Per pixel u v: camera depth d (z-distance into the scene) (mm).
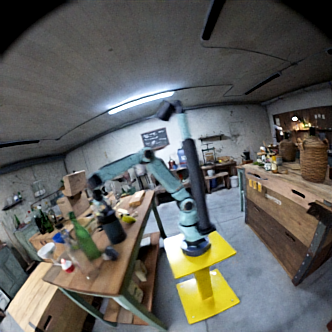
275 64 871
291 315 445
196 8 236
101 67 772
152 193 1470
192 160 459
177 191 580
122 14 220
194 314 784
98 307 898
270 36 371
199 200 512
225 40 622
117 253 553
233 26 393
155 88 1654
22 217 1666
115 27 333
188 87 1836
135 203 1207
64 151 3223
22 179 1790
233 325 604
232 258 1261
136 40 556
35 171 2231
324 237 450
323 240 459
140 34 491
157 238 1606
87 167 3551
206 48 788
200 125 3242
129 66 927
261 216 1274
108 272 486
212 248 681
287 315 467
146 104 2258
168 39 619
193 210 627
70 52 380
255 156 3525
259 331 469
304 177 663
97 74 857
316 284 525
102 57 633
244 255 1240
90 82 938
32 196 2077
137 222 895
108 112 1944
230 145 3427
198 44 720
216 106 3045
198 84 1752
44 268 792
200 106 3053
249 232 1548
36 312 313
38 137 1429
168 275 1269
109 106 1789
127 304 475
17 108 502
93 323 707
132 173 3668
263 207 1201
